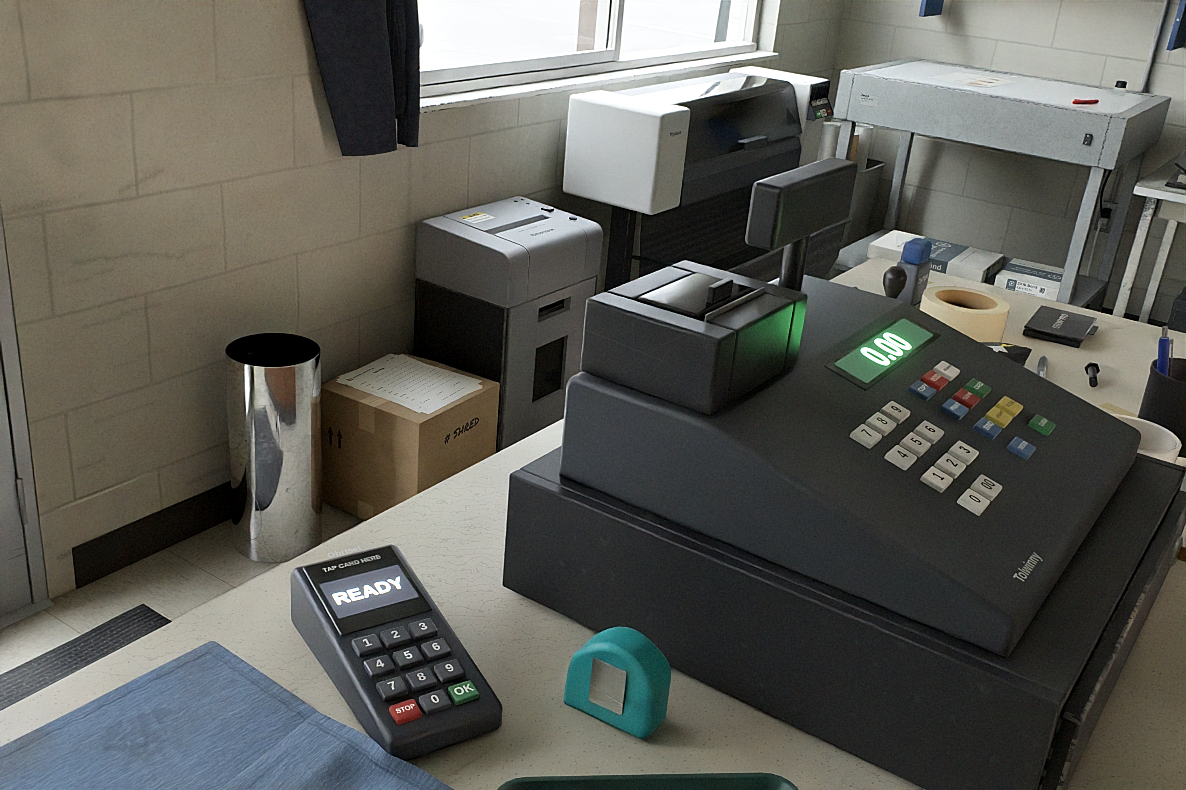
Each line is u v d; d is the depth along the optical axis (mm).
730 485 795
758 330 825
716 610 808
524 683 824
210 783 710
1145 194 3630
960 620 725
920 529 759
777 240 981
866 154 4741
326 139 2699
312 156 2679
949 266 4285
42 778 703
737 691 818
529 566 900
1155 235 4405
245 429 2513
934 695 728
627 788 724
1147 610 911
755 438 793
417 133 2753
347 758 731
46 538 2396
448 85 3052
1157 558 879
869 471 801
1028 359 1509
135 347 2435
